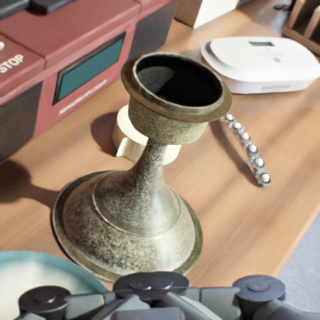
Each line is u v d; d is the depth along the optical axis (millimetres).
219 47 576
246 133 505
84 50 443
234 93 581
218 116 330
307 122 577
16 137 413
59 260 352
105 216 385
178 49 616
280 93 604
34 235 392
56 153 455
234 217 453
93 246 383
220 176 484
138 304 167
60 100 443
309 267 1508
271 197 481
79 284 350
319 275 1495
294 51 607
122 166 463
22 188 420
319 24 689
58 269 352
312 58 612
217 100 342
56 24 428
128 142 462
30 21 423
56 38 415
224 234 437
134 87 328
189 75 365
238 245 432
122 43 490
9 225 392
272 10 751
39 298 172
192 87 367
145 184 380
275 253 436
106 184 399
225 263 416
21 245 383
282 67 577
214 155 502
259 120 558
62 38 416
